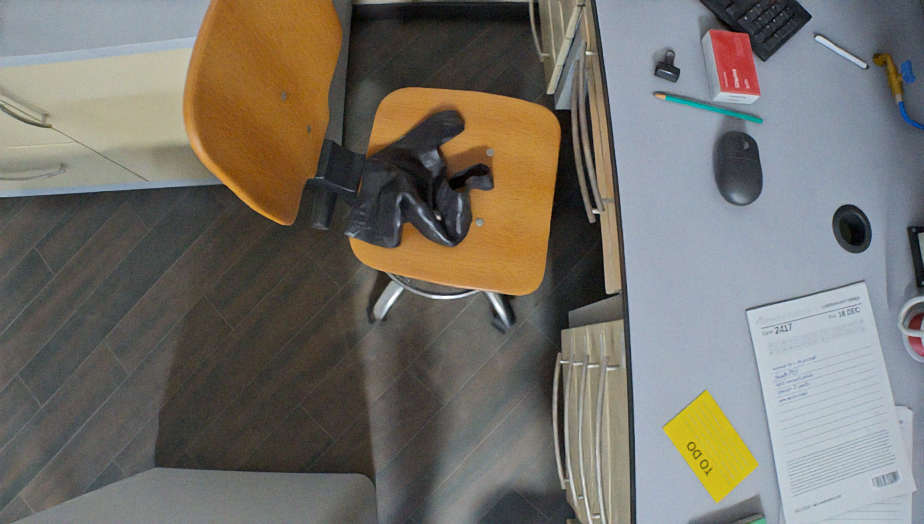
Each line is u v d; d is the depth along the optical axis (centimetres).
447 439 133.2
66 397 130.0
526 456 133.1
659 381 57.6
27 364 131.2
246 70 57.3
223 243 141.0
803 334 58.9
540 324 140.1
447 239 91.0
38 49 63.2
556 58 107.7
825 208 62.7
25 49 63.2
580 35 93.0
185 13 64.9
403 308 139.5
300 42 68.4
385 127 97.7
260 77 60.8
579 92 73.4
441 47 155.5
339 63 134.4
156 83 78.6
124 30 64.2
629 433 58.2
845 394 57.6
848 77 67.2
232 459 129.5
